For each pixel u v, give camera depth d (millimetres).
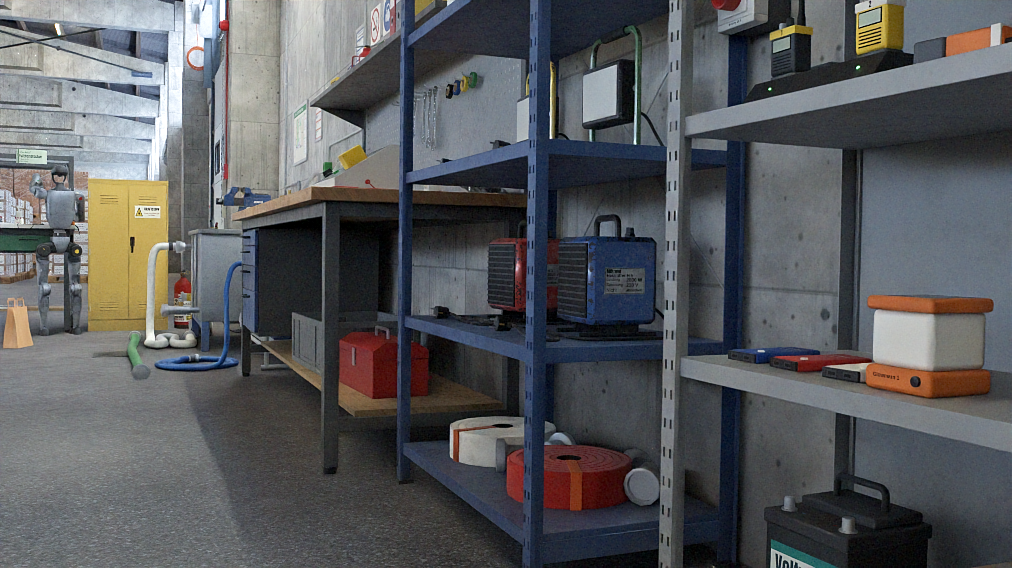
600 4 2161
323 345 2770
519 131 2585
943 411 1016
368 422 2820
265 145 8371
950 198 1467
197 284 6318
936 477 1492
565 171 2184
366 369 3110
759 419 1951
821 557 1321
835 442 1669
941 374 1098
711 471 2114
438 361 4005
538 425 1813
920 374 1103
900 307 1131
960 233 1449
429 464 2446
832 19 1743
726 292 1978
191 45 16228
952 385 1103
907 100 1120
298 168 7410
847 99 1155
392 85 4286
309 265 4489
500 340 1973
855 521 1345
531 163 1790
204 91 16340
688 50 1515
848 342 1672
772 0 1833
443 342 3941
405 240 2674
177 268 24434
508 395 3001
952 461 1462
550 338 1943
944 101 1122
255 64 8309
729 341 1986
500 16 2285
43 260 6915
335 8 6062
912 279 1540
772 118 1293
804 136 1477
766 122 1329
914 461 1535
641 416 2406
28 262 19067
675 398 1509
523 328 2198
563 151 1820
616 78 2057
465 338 2180
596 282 2024
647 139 2378
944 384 1097
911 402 1065
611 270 2034
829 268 1754
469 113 3519
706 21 2130
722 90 2073
